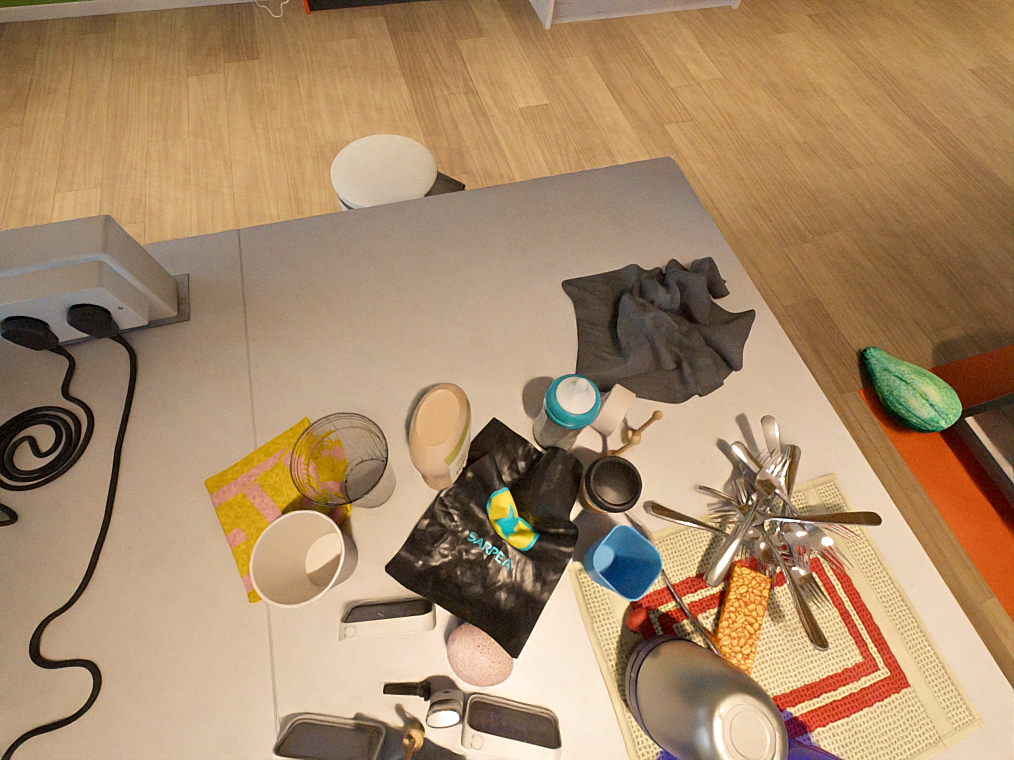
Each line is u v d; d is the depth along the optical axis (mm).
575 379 471
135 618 481
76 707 446
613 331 670
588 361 640
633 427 610
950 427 1650
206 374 604
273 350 626
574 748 457
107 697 451
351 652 480
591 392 465
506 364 639
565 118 2258
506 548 531
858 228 2056
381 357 631
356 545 525
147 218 1831
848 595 532
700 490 566
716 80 2473
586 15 2622
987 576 1431
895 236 2048
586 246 740
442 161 2075
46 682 453
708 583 505
